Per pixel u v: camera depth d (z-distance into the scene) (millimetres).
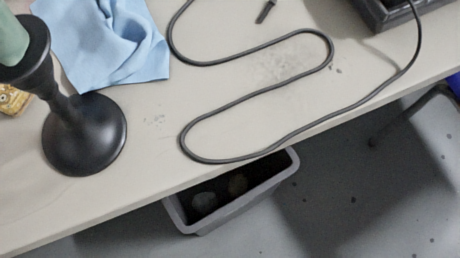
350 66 488
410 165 1213
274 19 513
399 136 1245
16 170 459
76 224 437
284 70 489
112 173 454
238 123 469
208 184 1214
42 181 453
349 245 1143
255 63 493
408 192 1185
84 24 499
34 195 448
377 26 480
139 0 521
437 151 1224
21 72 295
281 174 911
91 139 445
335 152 1235
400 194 1185
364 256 1130
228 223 1177
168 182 449
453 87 791
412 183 1194
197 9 522
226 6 522
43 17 521
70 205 443
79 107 456
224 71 491
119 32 488
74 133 434
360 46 497
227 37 506
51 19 519
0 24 265
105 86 480
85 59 490
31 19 311
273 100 476
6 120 480
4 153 466
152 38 493
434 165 1209
